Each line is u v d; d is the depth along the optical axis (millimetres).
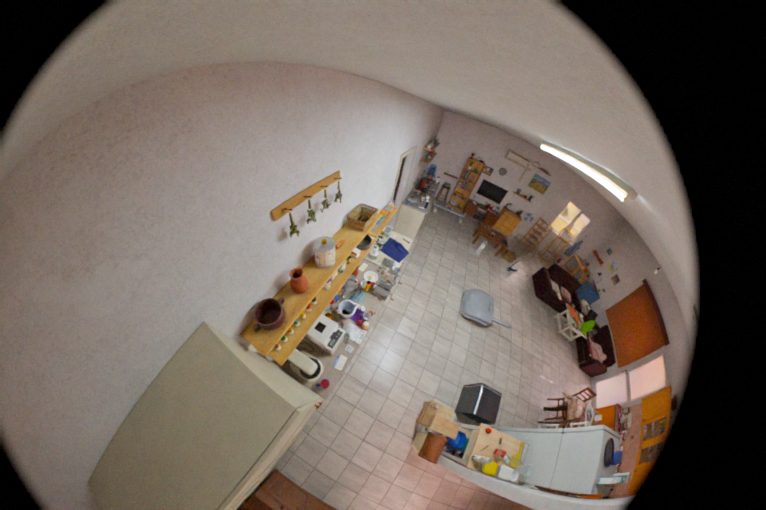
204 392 509
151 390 481
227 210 554
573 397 1222
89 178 160
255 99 386
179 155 323
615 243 1647
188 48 108
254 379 551
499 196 3971
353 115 808
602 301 1993
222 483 339
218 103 314
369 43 209
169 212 381
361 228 1420
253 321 994
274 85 394
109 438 309
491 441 1138
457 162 4175
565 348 2263
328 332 1579
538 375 2086
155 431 395
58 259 150
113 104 116
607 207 1591
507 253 3842
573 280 2473
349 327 1889
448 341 2647
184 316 576
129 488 222
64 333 185
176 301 522
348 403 2191
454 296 3152
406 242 2698
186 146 324
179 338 586
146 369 471
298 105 520
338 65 430
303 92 493
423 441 1607
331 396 2249
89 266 230
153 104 190
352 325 1902
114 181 216
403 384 2311
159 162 289
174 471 327
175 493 279
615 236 1635
